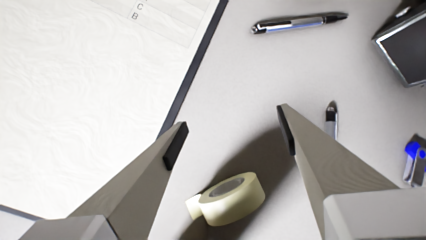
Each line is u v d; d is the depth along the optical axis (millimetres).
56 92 195
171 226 206
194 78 232
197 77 233
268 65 255
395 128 287
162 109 215
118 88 208
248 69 248
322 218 50
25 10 198
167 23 228
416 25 242
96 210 57
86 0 212
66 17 205
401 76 285
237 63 246
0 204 176
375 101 285
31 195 180
